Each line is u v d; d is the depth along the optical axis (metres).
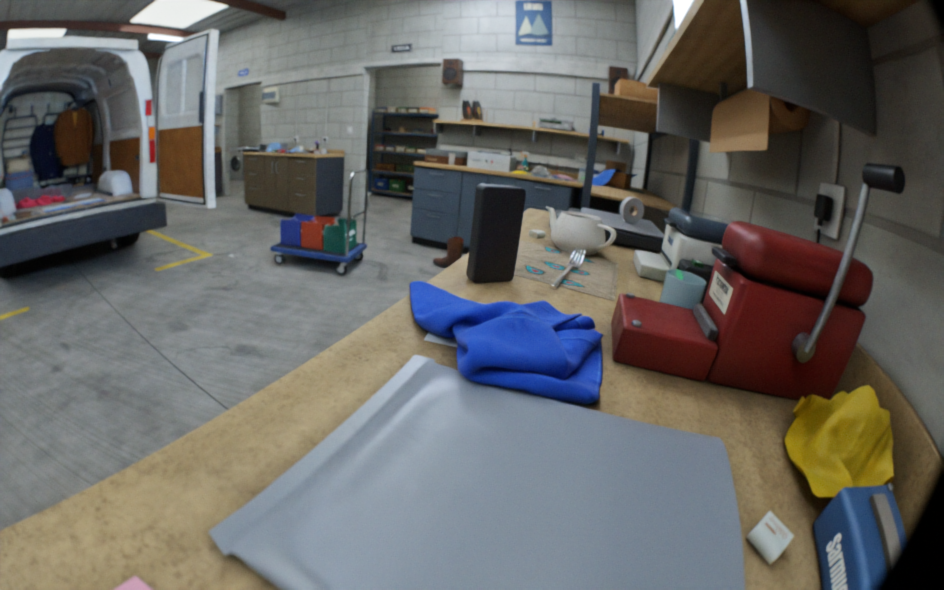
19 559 0.082
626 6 2.638
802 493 0.092
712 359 0.259
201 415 1.343
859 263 0.135
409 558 0.137
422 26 3.966
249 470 0.202
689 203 1.090
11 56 1.579
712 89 0.696
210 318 2.171
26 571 0.078
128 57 2.462
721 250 0.282
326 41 4.764
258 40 5.487
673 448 0.182
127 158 3.182
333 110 4.970
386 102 7.204
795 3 0.158
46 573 0.084
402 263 3.395
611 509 0.148
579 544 0.131
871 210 0.146
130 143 3.092
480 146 3.978
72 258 2.986
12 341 1.506
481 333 0.312
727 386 0.250
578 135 3.182
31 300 2.034
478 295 0.501
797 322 0.192
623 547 0.120
